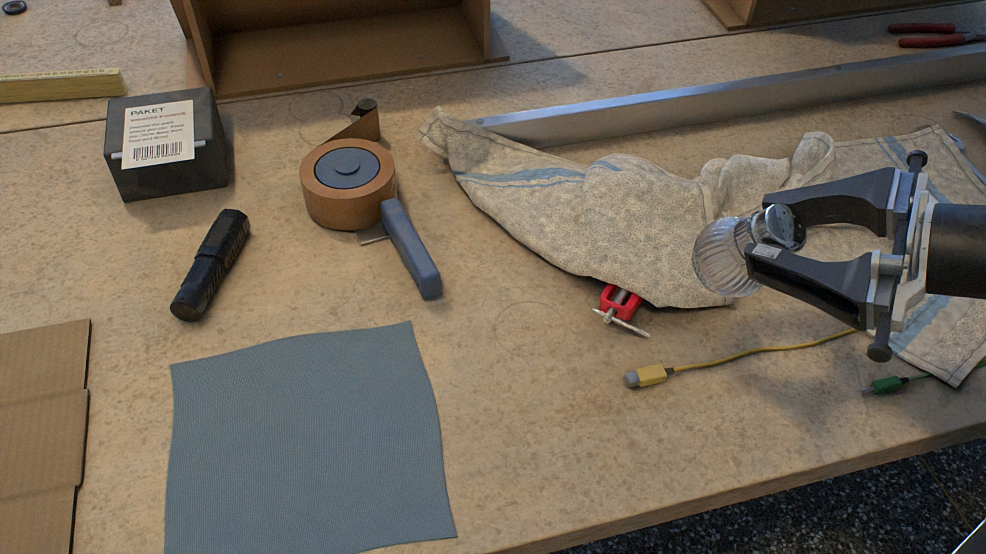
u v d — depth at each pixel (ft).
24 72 3.739
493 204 3.084
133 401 2.536
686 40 4.104
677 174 3.366
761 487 2.441
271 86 3.672
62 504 2.269
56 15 4.087
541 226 3.024
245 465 2.393
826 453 2.478
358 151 3.134
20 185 3.208
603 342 2.749
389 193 3.065
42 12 4.103
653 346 2.743
